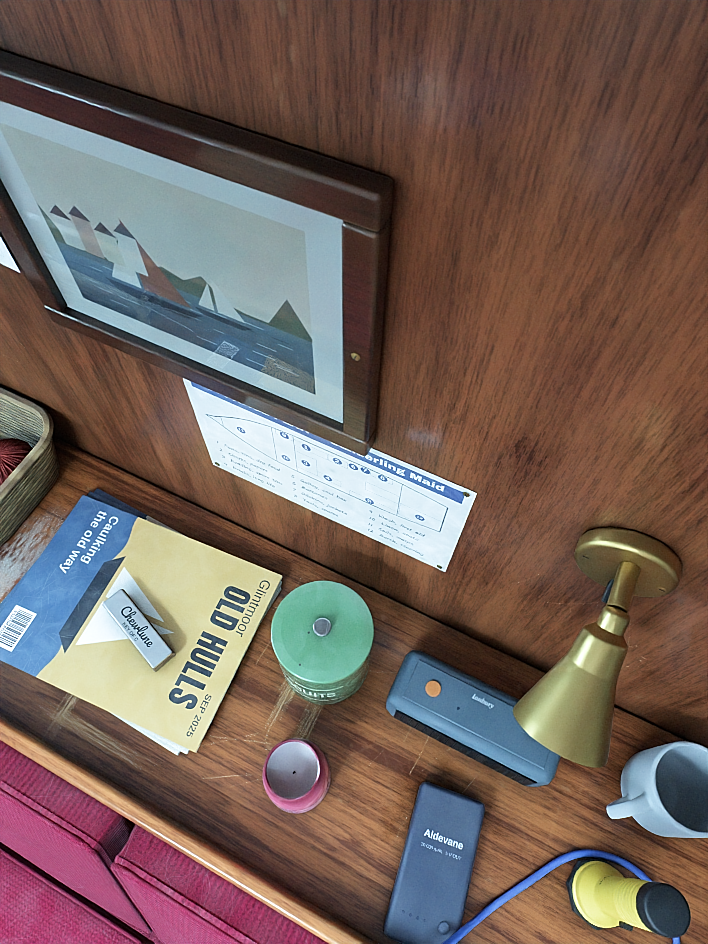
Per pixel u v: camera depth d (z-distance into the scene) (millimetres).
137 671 707
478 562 582
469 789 669
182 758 681
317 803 644
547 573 537
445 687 653
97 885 843
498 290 319
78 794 694
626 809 589
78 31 310
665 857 641
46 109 339
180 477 776
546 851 642
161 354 507
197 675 706
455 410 415
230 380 495
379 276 331
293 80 278
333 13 247
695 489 370
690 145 227
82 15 302
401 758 683
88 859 703
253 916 642
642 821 628
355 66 260
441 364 384
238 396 500
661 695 634
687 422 332
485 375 374
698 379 307
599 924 597
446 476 486
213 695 696
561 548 494
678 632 515
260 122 304
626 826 654
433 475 493
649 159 237
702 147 226
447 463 471
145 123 315
